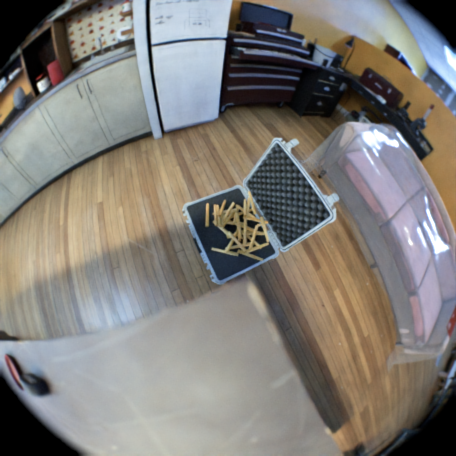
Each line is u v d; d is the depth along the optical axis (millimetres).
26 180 766
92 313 802
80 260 924
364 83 1374
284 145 820
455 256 640
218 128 1589
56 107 579
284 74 1388
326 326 981
